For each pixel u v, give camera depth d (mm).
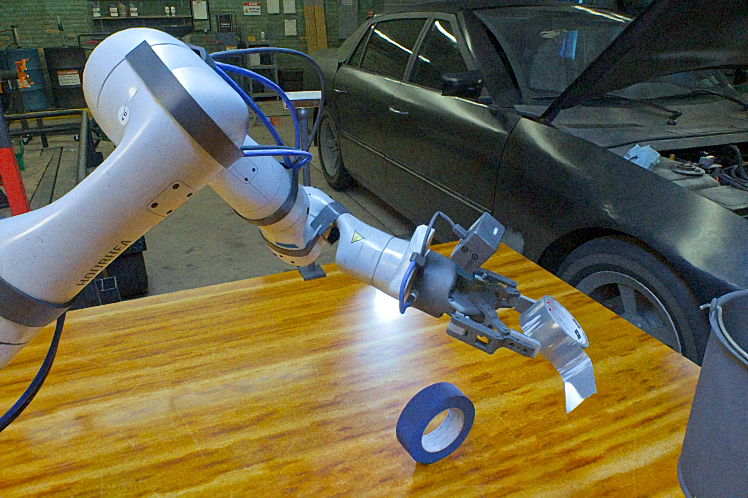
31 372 953
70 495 702
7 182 1219
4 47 7603
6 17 7468
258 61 8792
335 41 9613
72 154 3607
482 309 587
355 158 3592
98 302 1483
